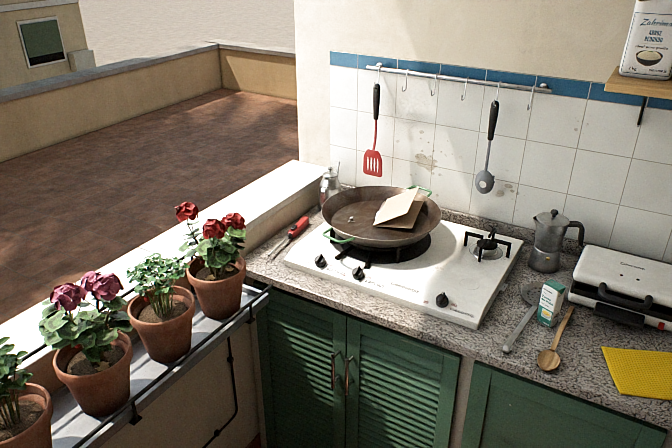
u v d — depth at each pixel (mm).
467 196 1911
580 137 1642
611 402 1252
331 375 1698
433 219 1768
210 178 4559
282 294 1728
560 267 1727
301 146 2205
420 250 1729
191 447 1814
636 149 1577
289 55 6338
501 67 1684
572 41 1556
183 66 6427
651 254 1675
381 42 1851
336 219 1796
